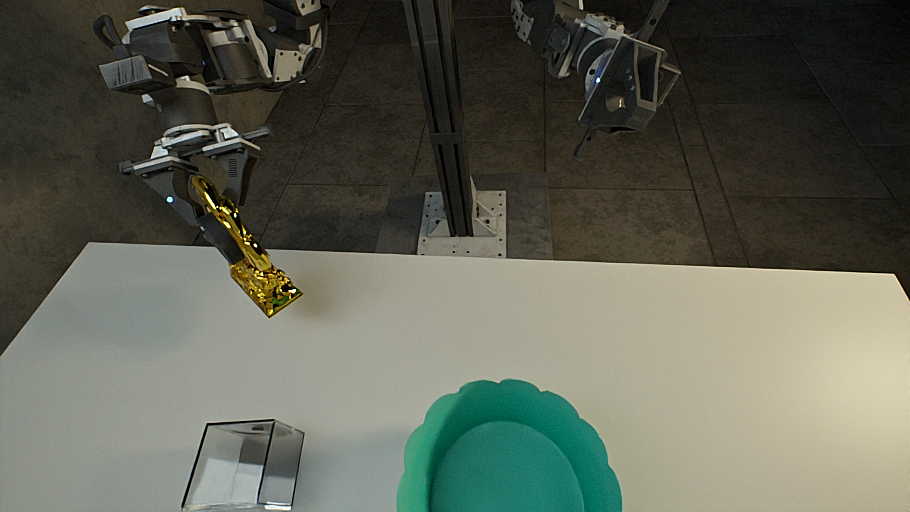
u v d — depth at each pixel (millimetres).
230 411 508
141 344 575
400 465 454
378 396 501
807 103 1852
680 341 504
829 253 1410
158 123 1540
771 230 1485
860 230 1450
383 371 518
